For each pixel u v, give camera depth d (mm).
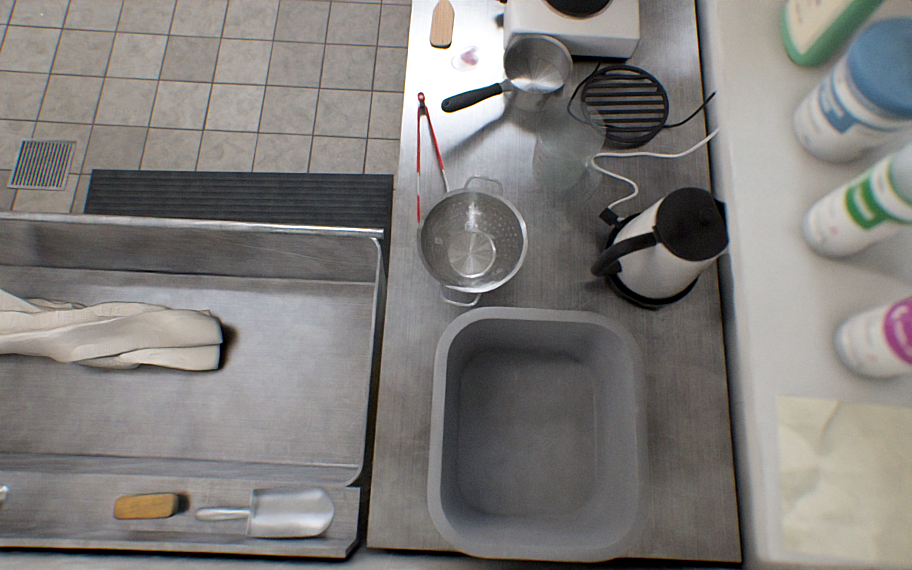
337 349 1304
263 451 1238
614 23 1134
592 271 973
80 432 1237
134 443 1234
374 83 2212
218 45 2239
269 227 1077
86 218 1071
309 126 2152
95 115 2140
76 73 2185
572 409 993
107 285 1328
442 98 1161
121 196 2044
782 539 462
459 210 1038
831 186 552
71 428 1239
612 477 904
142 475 956
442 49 1193
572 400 998
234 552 837
